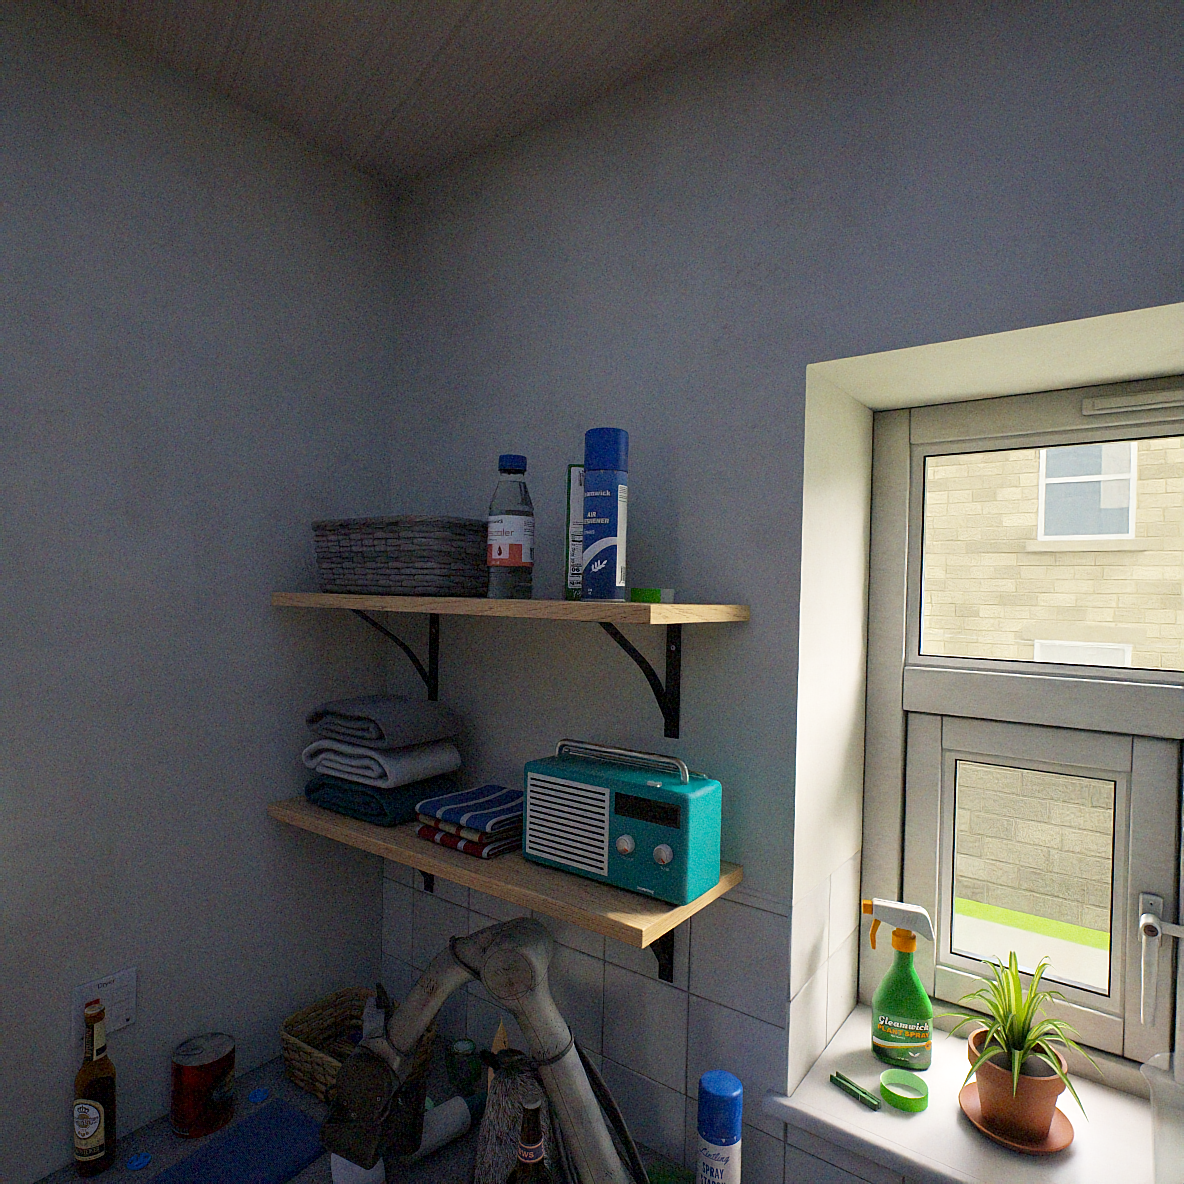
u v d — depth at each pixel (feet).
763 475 3.375
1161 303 2.531
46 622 3.393
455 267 4.567
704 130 3.563
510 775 4.272
